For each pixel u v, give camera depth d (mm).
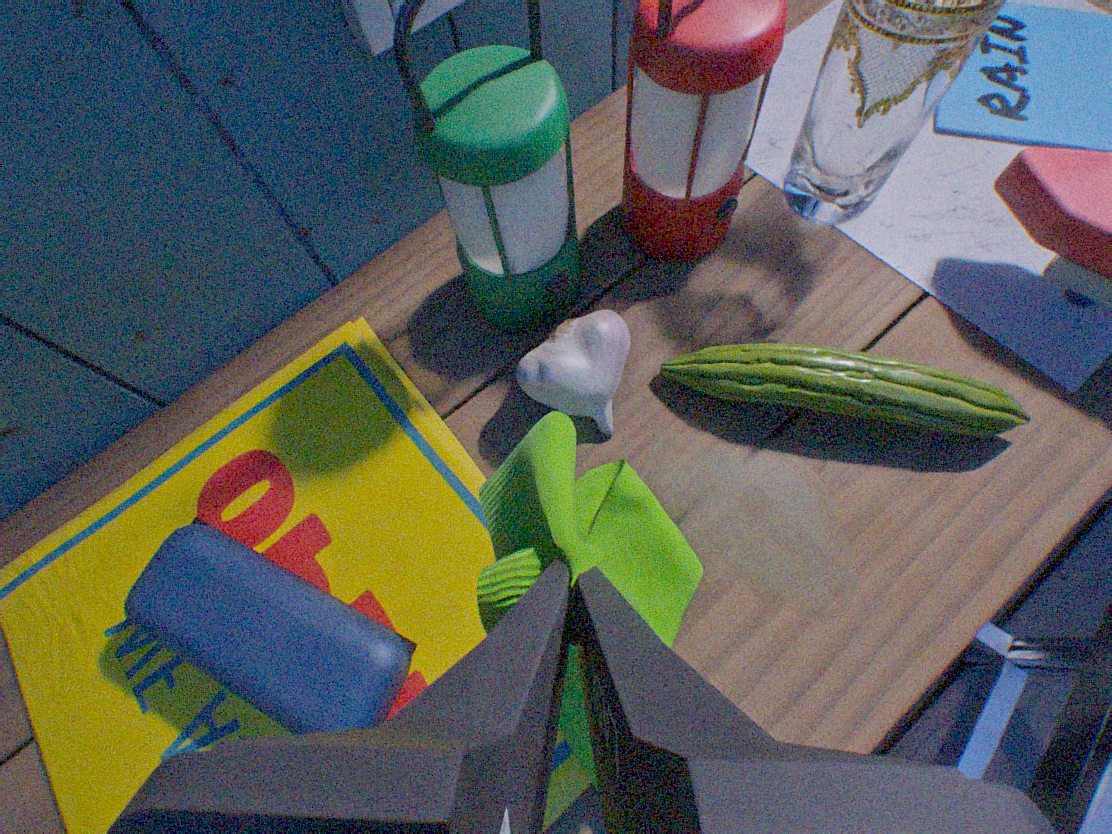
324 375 364
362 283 395
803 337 342
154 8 229
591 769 252
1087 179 286
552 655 91
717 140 285
